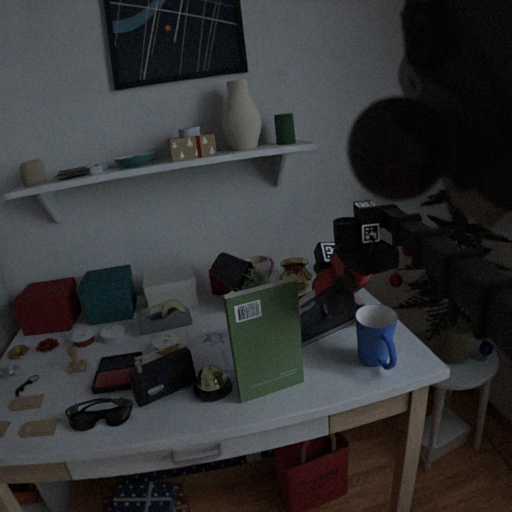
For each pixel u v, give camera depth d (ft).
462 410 5.147
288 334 2.532
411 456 2.863
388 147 0.535
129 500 3.793
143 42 3.727
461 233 3.851
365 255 2.146
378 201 4.688
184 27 3.758
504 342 1.029
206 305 3.991
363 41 4.149
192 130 3.724
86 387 2.841
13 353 3.258
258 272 3.796
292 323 2.522
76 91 3.778
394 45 4.217
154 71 3.826
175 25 3.736
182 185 4.236
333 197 4.572
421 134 0.528
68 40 3.622
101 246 4.248
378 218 2.102
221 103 4.080
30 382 2.898
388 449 4.777
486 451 4.343
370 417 2.676
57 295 3.636
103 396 2.727
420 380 2.508
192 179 4.238
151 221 4.277
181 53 3.825
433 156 0.532
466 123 0.524
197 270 4.515
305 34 4.028
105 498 4.064
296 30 4.001
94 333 3.652
